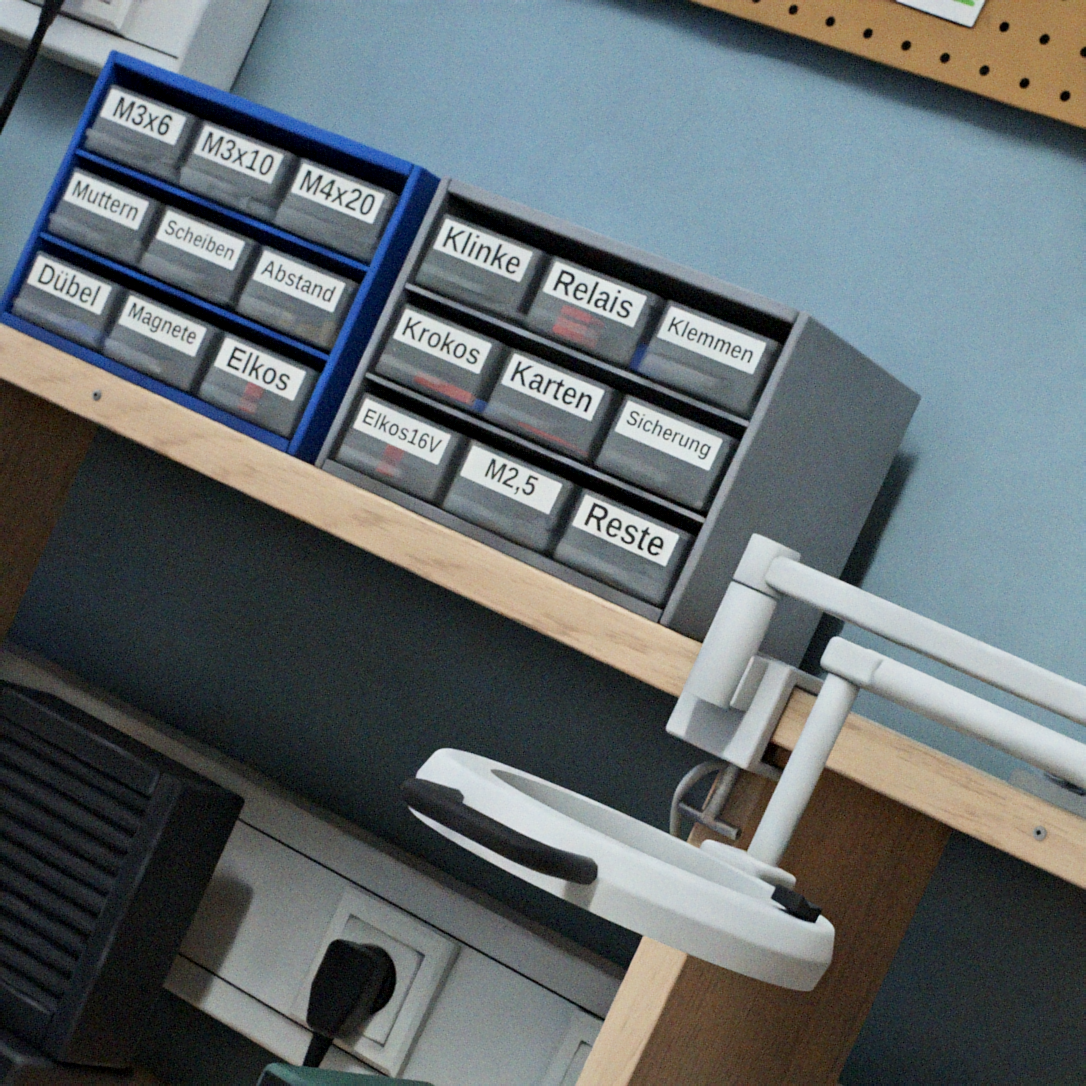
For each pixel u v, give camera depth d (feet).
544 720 5.301
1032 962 4.789
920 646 3.757
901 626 3.773
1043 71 4.960
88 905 4.971
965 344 5.029
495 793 3.238
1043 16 4.977
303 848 5.280
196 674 5.688
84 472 5.904
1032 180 5.020
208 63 5.791
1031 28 4.984
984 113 5.084
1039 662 4.869
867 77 5.205
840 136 5.211
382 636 5.498
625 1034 4.113
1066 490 4.897
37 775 5.070
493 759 5.338
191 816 4.977
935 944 4.874
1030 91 4.966
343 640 5.538
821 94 5.243
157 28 5.762
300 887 5.270
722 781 4.055
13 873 5.074
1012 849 3.782
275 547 5.649
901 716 4.971
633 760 5.201
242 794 5.363
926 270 5.087
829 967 4.503
